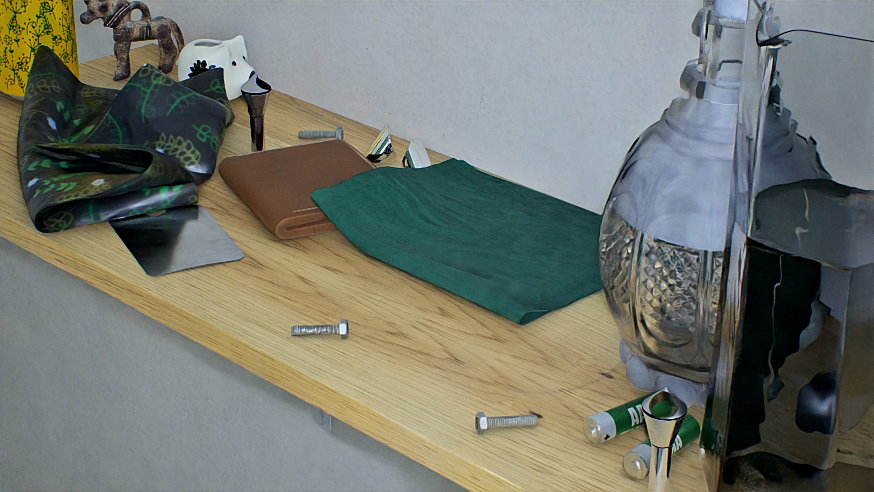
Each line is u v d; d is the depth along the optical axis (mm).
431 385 944
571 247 1091
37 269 1707
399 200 1121
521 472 867
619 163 1124
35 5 1283
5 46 1299
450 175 1182
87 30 1515
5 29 1292
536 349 981
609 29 1096
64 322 1701
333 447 1446
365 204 1111
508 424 901
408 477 1386
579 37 1116
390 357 971
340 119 1297
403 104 1254
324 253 1090
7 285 1760
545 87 1150
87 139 1209
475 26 1179
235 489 1574
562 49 1129
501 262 1070
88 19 1337
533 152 1176
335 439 1441
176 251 1088
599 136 1129
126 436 1684
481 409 922
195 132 1199
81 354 1697
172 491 1654
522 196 1161
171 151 1195
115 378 1665
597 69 1113
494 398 932
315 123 1289
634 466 859
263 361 978
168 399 1608
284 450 1499
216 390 1546
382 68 1258
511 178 1199
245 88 1192
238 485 1568
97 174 1126
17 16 1285
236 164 1172
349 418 937
